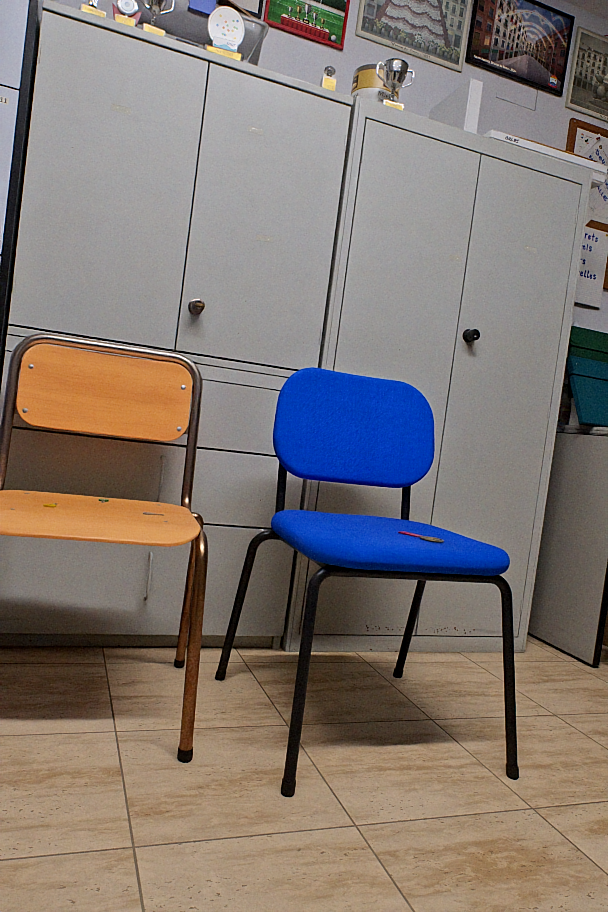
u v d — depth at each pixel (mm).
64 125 1601
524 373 2106
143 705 1449
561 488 2328
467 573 1299
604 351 2393
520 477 2133
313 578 1226
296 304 1834
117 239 1662
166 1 1693
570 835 1158
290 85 1776
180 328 1732
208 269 1745
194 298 1738
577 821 1206
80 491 1680
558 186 2094
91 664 1636
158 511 1428
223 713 1460
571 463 2295
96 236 1645
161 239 1698
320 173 1827
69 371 1542
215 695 1548
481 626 2127
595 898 999
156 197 1686
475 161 1987
